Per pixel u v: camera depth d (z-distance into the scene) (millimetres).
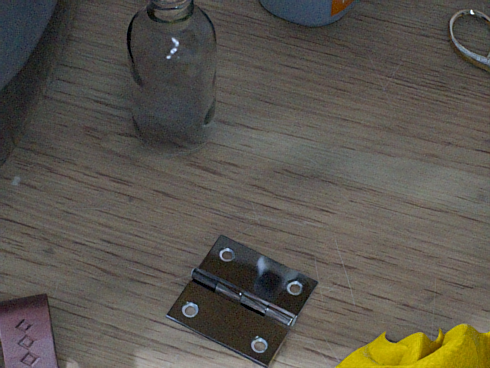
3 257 539
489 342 516
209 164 572
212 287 528
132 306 526
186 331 519
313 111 592
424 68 610
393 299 531
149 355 512
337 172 571
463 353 464
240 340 516
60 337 516
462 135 586
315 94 598
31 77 519
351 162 574
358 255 544
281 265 538
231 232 550
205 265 537
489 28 627
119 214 554
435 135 585
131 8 630
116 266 538
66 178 565
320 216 556
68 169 568
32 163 570
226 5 632
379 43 619
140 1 633
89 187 562
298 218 555
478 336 515
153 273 536
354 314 526
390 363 492
